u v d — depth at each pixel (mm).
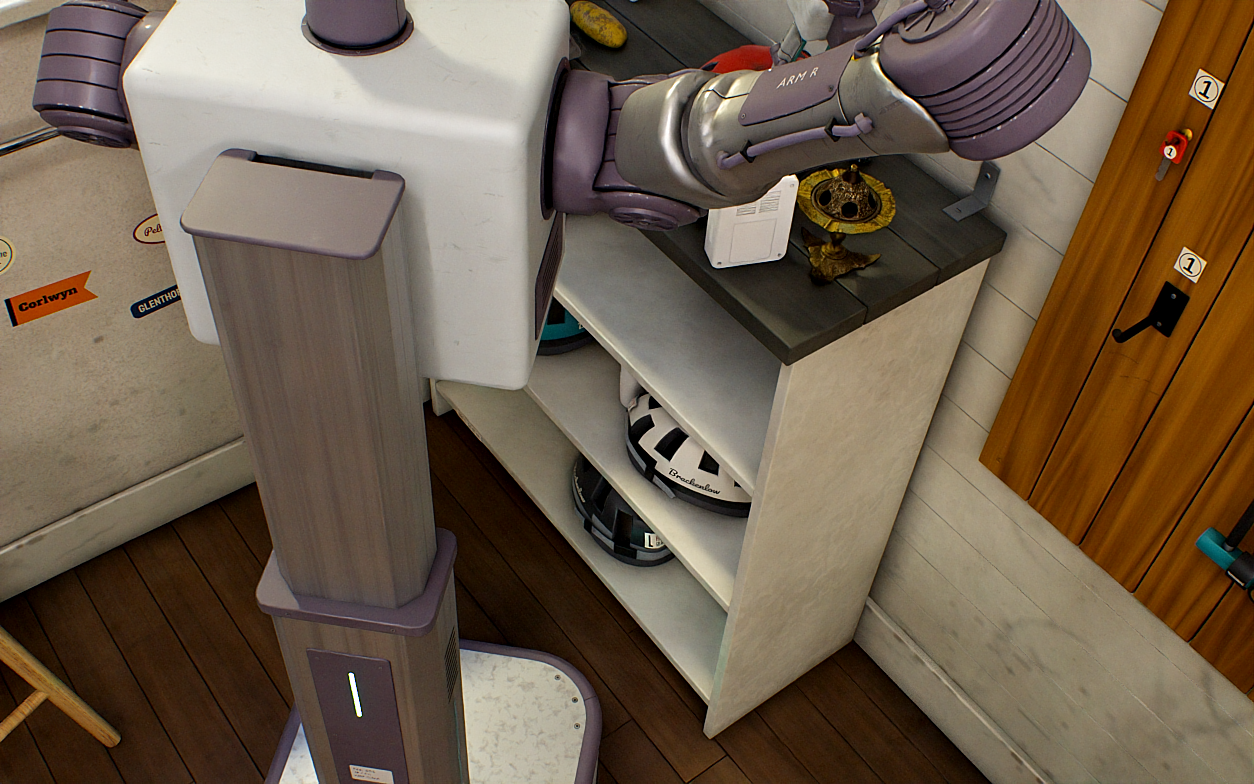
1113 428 1526
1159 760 1750
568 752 1784
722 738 2106
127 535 2249
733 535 1914
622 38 1699
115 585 2203
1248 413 1360
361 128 883
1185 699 1656
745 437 1680
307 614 1143
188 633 2153
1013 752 2003
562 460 2338
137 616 2166
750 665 1992
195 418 2190
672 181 924
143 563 2236
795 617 1980
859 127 771
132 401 2077
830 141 816
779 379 1460
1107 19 1313
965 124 734
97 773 1977
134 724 2037
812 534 1798
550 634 2209
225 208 847
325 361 910
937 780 2089
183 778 1985
